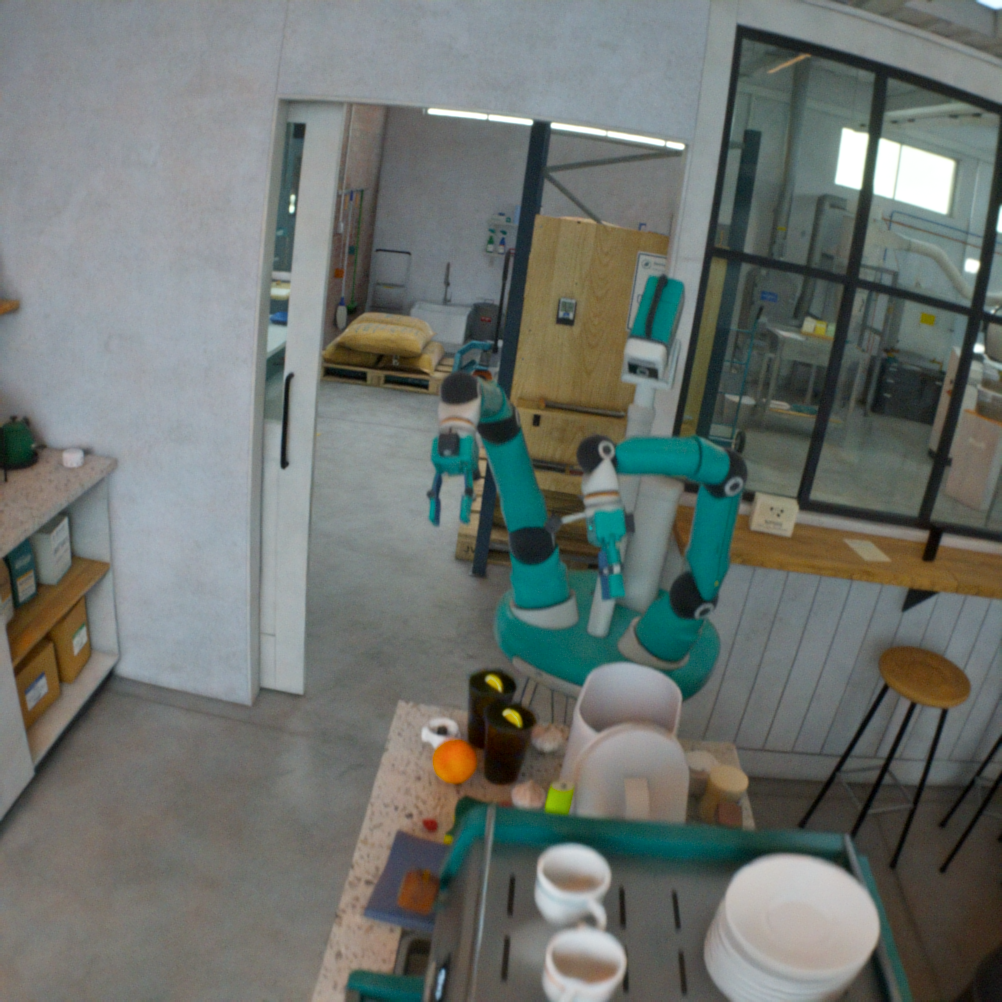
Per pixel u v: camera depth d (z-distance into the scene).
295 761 2.780
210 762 2.697
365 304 9.613
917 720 2.829
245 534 2.767
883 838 2.646
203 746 2.767
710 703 2.858
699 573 1.711
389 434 6.079
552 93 2.191
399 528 4.640
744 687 2.825
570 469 3.915
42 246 2.457
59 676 2.745
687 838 0.754
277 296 5.103
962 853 2.554
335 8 2.137
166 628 2.937
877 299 9.012
